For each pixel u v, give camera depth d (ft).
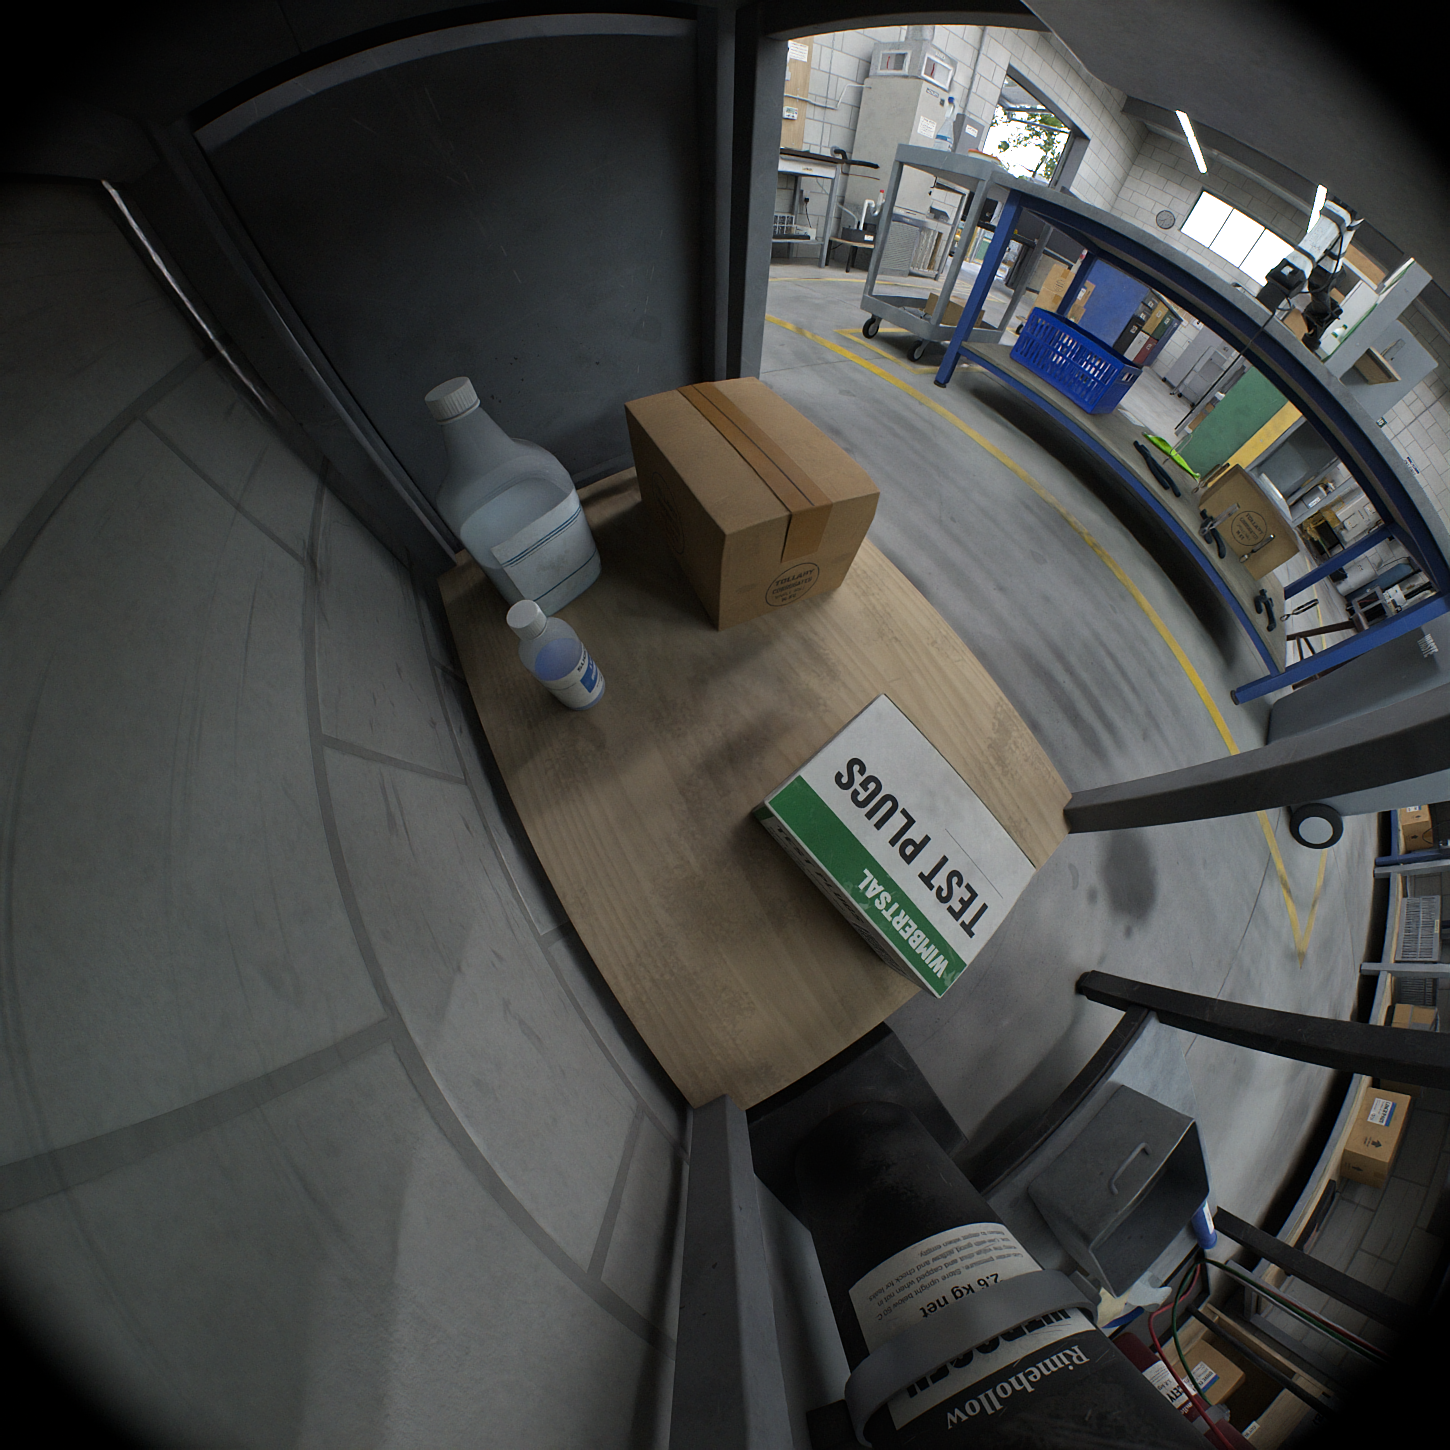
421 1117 0.353
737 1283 0.305
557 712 1.402
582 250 0.916
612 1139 0.671
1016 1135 1.193
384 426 1.126
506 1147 0.434
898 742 1.025
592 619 1.534
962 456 2.894
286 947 0.338
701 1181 0.618
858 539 1.275
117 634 0.194
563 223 0.776
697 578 1.426
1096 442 2.339
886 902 0.887
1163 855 1.685
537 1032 0.764
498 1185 0.356
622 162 0.612
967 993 1.528
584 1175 0.510
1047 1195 0.624
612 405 1.715
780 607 1.533
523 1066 0.637
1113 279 3.683
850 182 4.279
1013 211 1.269
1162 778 0.851
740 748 1.358
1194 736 1.970
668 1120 0.934
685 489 1.082
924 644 1.503
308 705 0.627
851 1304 0.328
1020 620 2.254
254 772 0.420
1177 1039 0.856
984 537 2.511
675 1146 0.848
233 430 0.468
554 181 0.601
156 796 0.226
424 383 1.085
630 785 1.315
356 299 0.628
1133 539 2.714
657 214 0.873
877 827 0.950
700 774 1.328
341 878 0.523
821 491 1.040
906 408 3.160
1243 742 1.944
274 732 0.497
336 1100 0.260
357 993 0.411
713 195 0.797
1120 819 0.999
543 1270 0.259
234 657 0.439
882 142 2.895
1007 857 0.912
